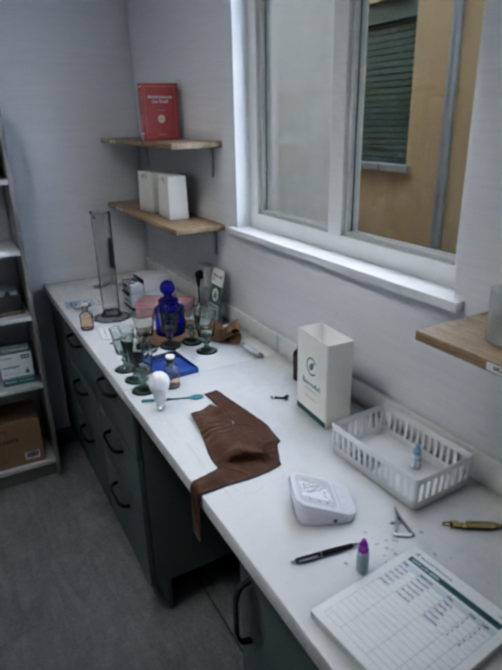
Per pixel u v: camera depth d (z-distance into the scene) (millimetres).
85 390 2371
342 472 1253
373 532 1071
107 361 1859
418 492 1106
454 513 1117
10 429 2636
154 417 1502
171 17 2160
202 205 2245
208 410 1524
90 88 2591
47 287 2709
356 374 1551
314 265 1629
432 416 1319
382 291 1389
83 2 2469
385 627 855
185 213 2221
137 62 2576
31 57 2437
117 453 1910
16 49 2400
